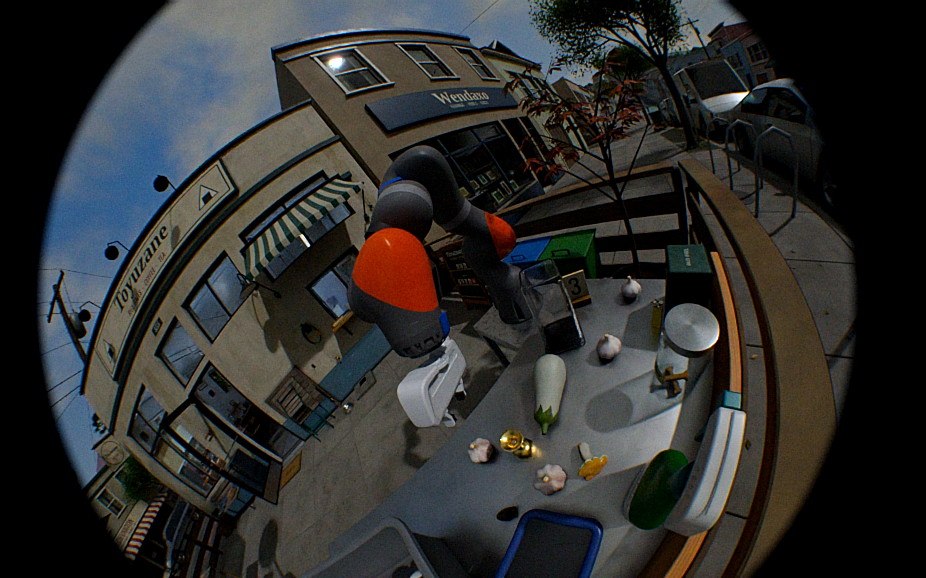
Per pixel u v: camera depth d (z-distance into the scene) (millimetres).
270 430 3943
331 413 2671
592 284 538
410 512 301
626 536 83
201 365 1480
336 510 1072
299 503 1254
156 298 944
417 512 296
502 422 402
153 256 838
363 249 272
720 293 151
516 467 295
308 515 1071
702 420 117
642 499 79
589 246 1008
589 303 497
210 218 1472
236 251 1812
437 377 305
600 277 1197
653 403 210
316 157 2265
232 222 1711
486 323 1012
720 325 144
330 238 2588
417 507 308
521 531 156
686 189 508
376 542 179
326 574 111
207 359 1556
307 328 2488
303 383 2412
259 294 2073
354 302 308
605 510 138
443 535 228
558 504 193
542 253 1292
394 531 197
